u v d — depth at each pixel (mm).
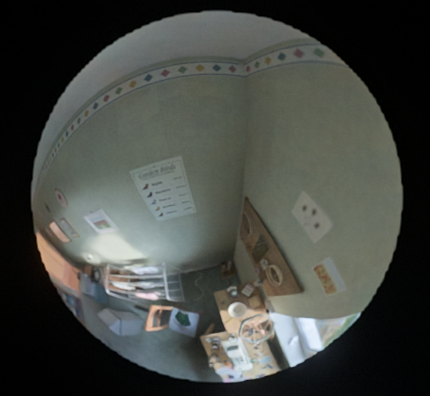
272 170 429
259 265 698
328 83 65
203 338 486
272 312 498
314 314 158
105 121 270
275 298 511
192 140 495
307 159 247
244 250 1067
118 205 573
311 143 215
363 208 95
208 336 510
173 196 663
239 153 607
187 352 455
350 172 123
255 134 463
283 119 276
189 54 190
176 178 595
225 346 372
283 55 100
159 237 888
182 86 314
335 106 92
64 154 185
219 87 353
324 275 193
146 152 458
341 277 122
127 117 316
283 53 92
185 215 800
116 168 439
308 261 282
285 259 408
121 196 546
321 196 226
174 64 223
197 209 794
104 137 315
